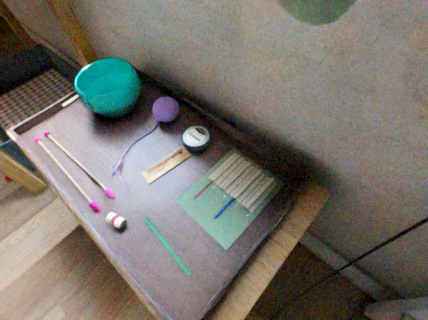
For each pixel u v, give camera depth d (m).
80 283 0.871
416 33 0.285
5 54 1.750
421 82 0.313
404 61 0.310
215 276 0.439
